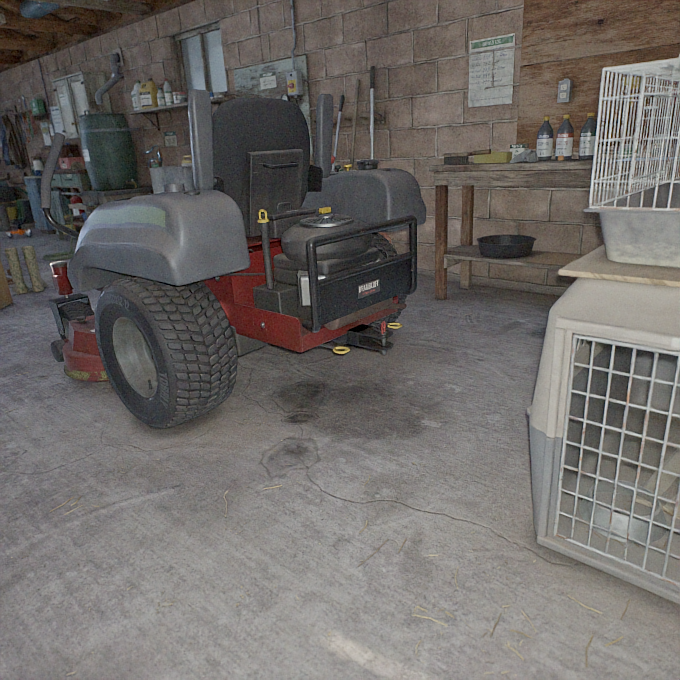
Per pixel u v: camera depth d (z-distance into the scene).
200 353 1.871
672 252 1.163
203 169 1.935
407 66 3.699
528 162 2.992
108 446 1.981
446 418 2.038
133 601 1.286
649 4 2.676
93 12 6.180
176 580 1.341
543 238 3.425
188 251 1.626
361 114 4.034
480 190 3.613
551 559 1.338
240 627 1.199
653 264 1.202
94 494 1.703
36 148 8.116
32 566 1.416
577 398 1.585
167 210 1.622
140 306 1.818
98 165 5.873
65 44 6.864
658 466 1.664
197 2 4.886
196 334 1.865
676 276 1.109
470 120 3.517
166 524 1.546
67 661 1.142
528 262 3.079
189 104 1.840
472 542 1.409
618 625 1.150
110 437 2.044
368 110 4.013
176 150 5.765
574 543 1.302
